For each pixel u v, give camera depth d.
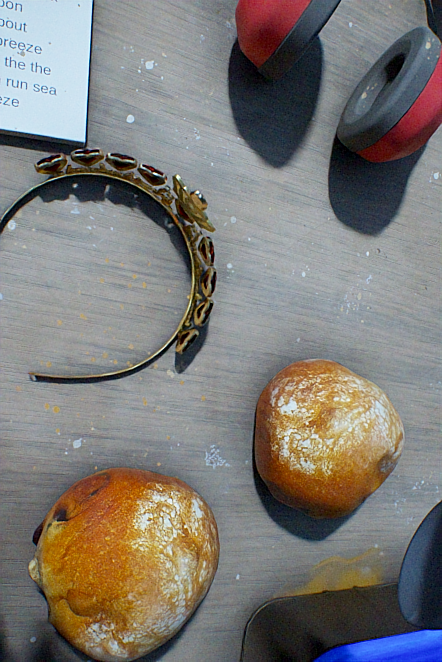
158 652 0.294
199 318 0.279
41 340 0.266
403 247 0.358
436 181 0.368
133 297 0.284
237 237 0.308
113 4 0.275
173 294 0.293
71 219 0.270
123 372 0.283
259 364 0.316
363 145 0.293
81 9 0.261
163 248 0.290
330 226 0.333
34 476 0.266
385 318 0.353
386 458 0.286
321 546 0.337
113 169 0.278
